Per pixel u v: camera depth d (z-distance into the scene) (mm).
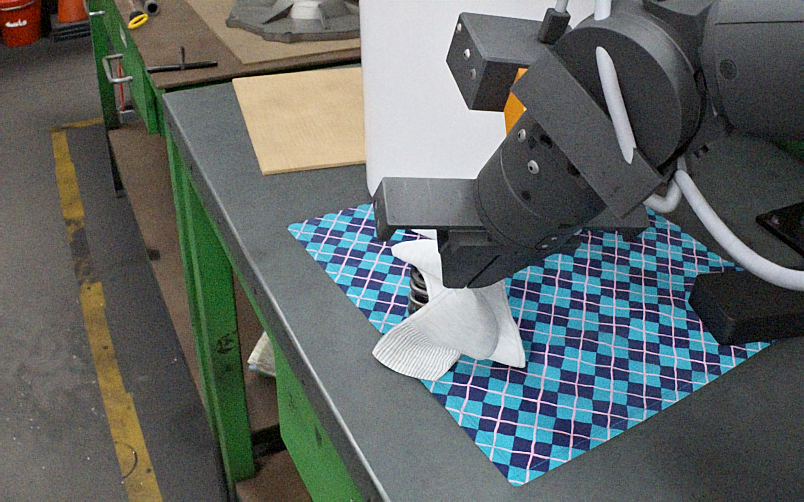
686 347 536
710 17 236
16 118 2796
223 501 1421
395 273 593
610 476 438
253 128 780
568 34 255
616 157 259
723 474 439
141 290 1959
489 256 421
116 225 2204
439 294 474
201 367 1179
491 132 548
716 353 531
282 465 1249
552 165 313
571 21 492
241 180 701
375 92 595
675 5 240
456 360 512
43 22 3730
